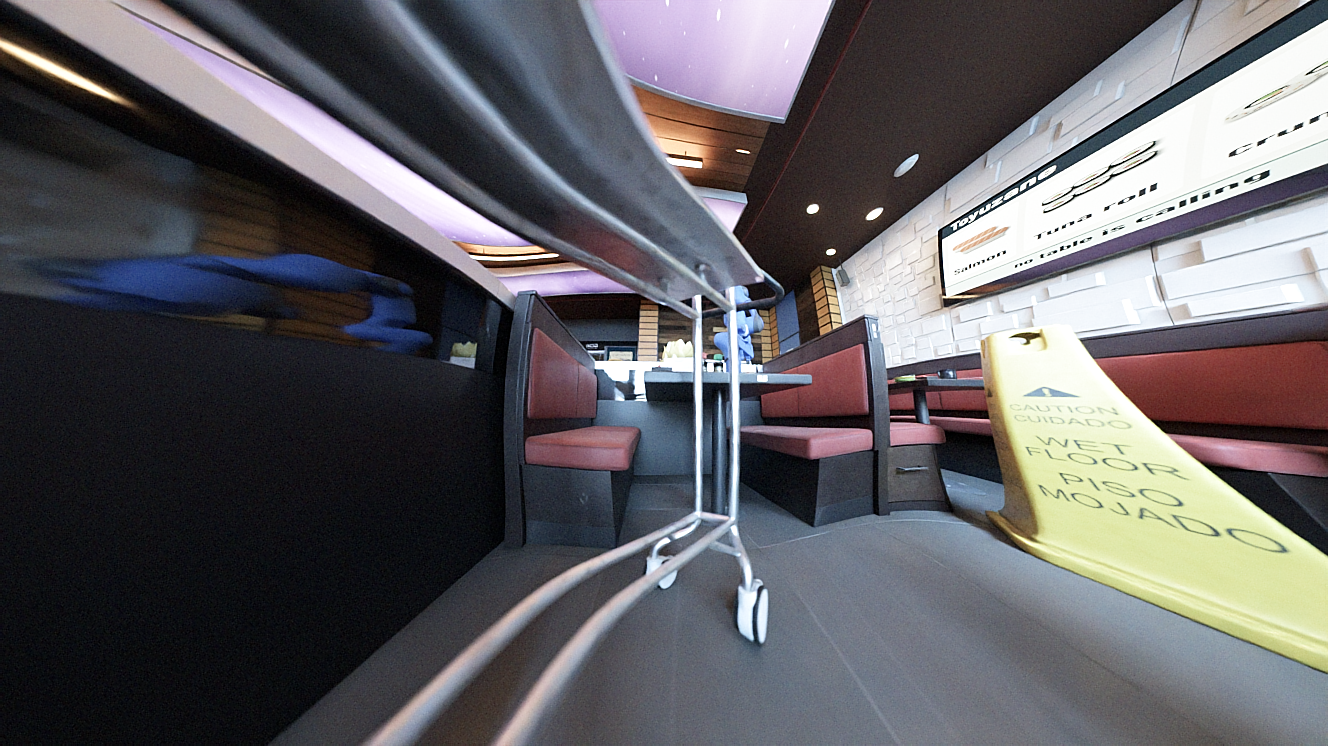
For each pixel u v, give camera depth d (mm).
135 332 388
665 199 369
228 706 486
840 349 1425
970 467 1763
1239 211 1604
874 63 1673
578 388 1695
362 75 271
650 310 5586
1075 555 926
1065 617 735
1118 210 1757
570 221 399
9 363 363
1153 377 1590
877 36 1607
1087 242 1783
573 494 911
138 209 399
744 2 1274
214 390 409
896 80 1754
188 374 401
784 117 1555
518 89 244
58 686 407
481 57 237
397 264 535
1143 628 784
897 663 512
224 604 448
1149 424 913
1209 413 1537
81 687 414
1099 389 943
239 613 459
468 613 605
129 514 396
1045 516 954
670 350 1863
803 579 672
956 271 2146
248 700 497
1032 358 1000
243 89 1947
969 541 942
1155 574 890
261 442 430
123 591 407
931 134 2046
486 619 581
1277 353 1489
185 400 401
